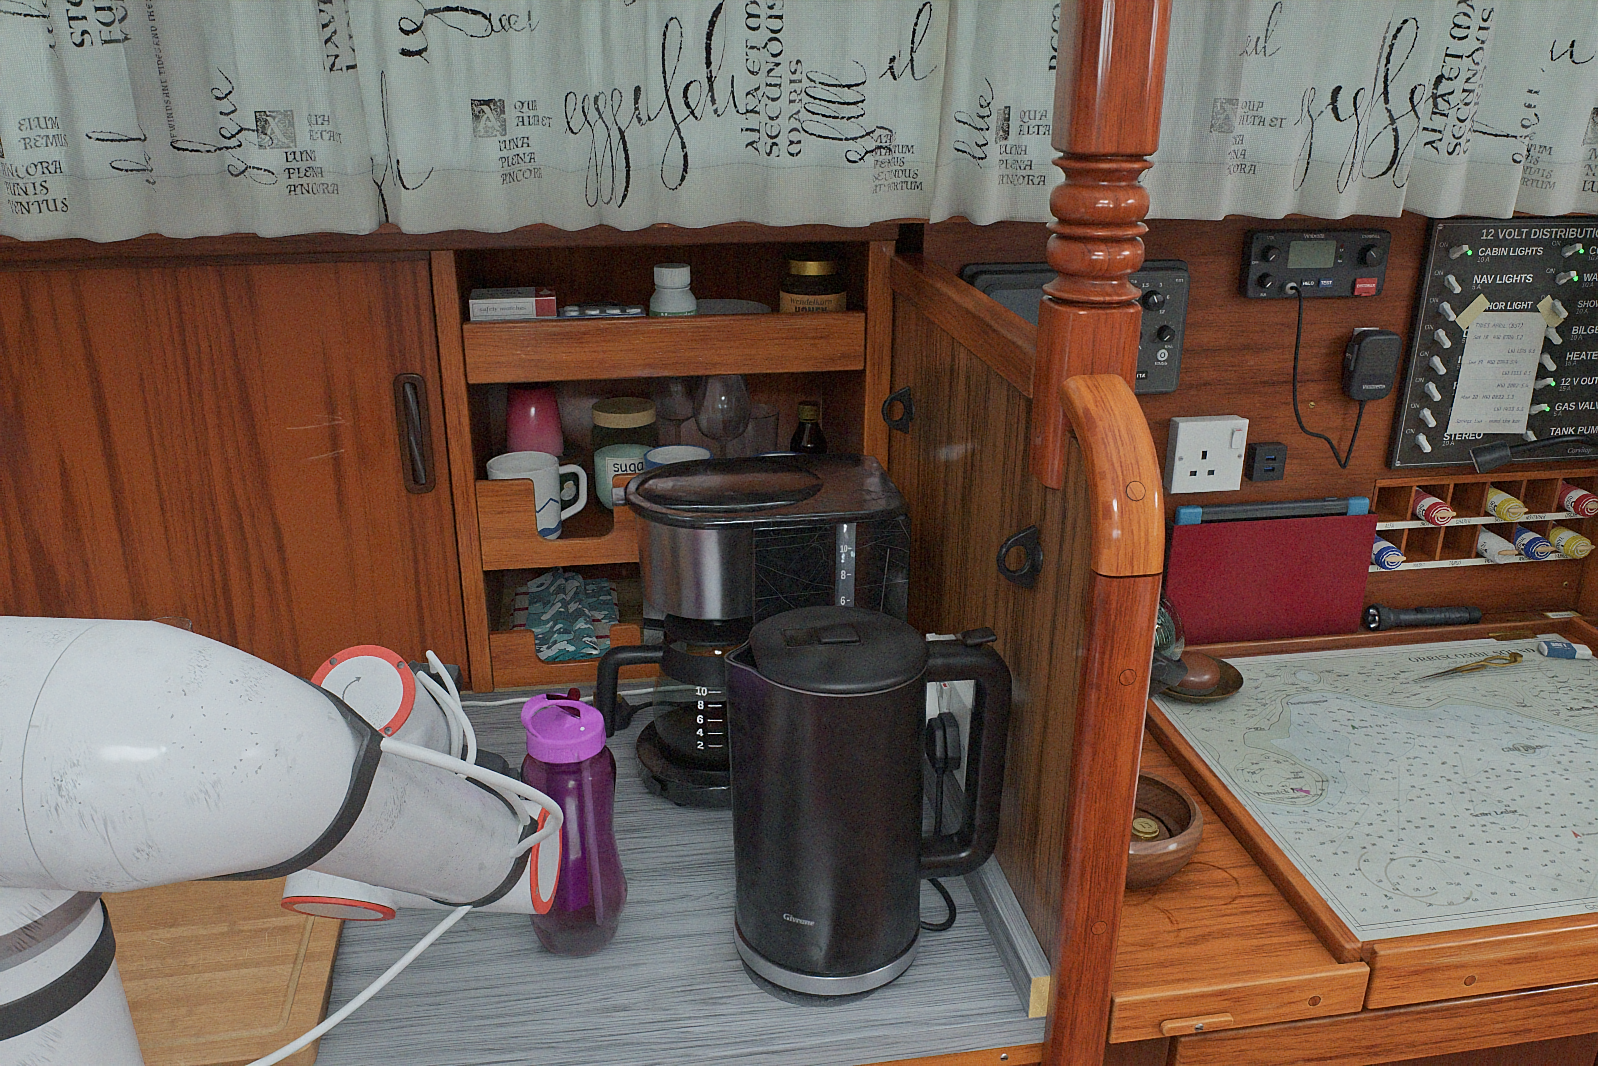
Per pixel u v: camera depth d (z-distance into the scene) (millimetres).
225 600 1394
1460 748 1329
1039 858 1002
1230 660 1519
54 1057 579
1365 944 1039
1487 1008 1048
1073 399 868
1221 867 1138
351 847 600
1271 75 1113
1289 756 1314
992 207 1111
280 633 1417
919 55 1062
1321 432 1512
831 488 1214
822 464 1282
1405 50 1122
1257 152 1142
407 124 1004
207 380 1307
